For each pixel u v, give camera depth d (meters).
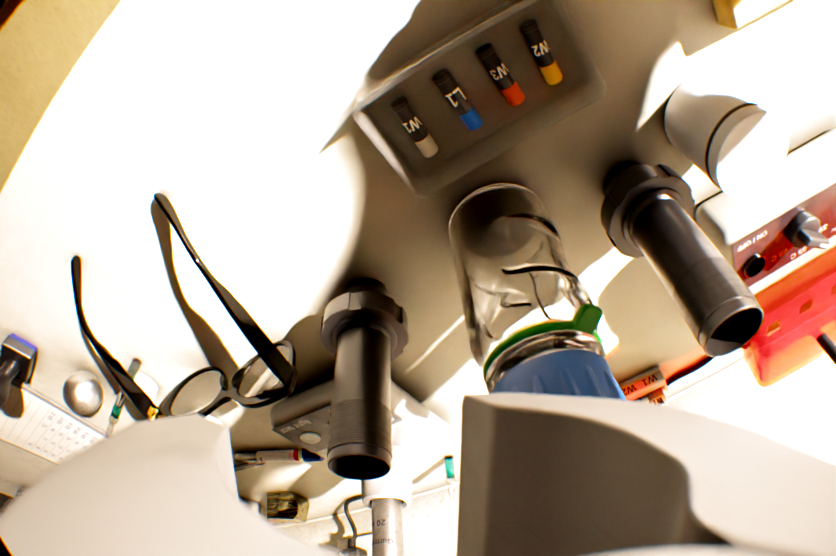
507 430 0.077
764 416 0.339
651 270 0.295
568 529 0.062
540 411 0.070
